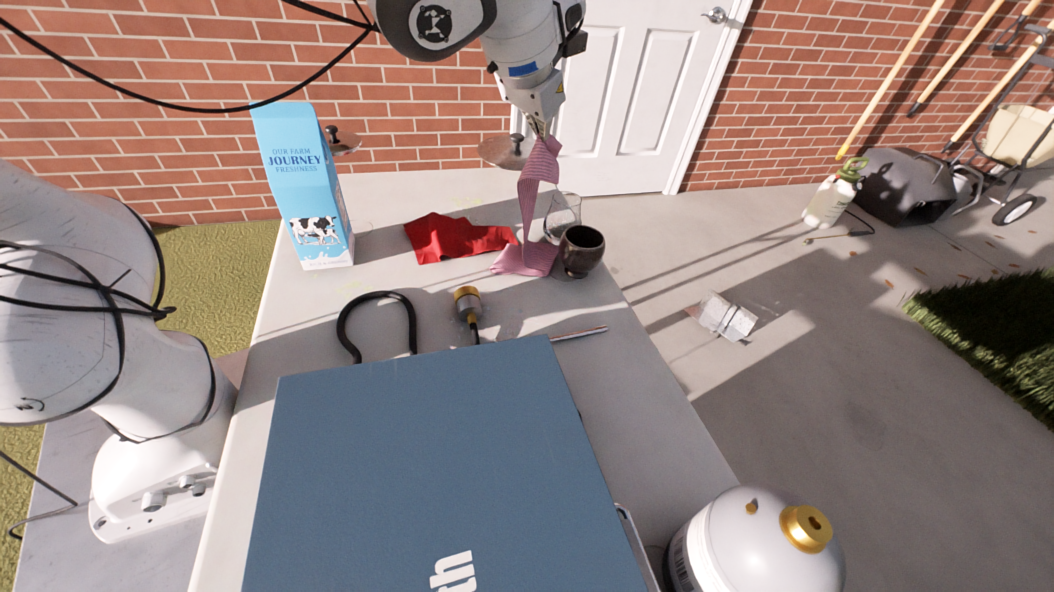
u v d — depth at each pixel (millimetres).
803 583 280
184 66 1427
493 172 1005
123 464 492
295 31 1445
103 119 1468
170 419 457
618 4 1677
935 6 2010
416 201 877
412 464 381
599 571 335
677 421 555
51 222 344
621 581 331
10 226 330
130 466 490
